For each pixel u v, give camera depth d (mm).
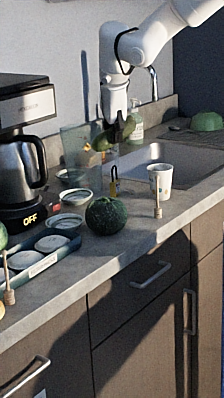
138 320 1404
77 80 1985
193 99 2464
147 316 1437
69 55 1931
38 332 1102
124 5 2132
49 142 1879
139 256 1328
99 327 1270
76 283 1148
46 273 1194
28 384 1103
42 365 1076
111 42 1326
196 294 1649
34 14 1771
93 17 2000
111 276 1276
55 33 1859
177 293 1551
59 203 1480
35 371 1061
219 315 1811
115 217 1323
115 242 1321
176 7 1217
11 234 1392
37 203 1451
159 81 2411
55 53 1874
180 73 2465
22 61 1762
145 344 1452
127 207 1525
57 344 1157
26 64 1777
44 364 1079
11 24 1702
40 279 1171
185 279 1576
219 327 1827
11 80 1362
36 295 1110
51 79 1879
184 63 2438
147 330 1449
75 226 1364
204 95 2426
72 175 1785
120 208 1335
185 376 1678
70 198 1590
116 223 1328
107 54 1351
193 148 2052
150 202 1551
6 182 1399
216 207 1664
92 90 2060
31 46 1782
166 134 2215
